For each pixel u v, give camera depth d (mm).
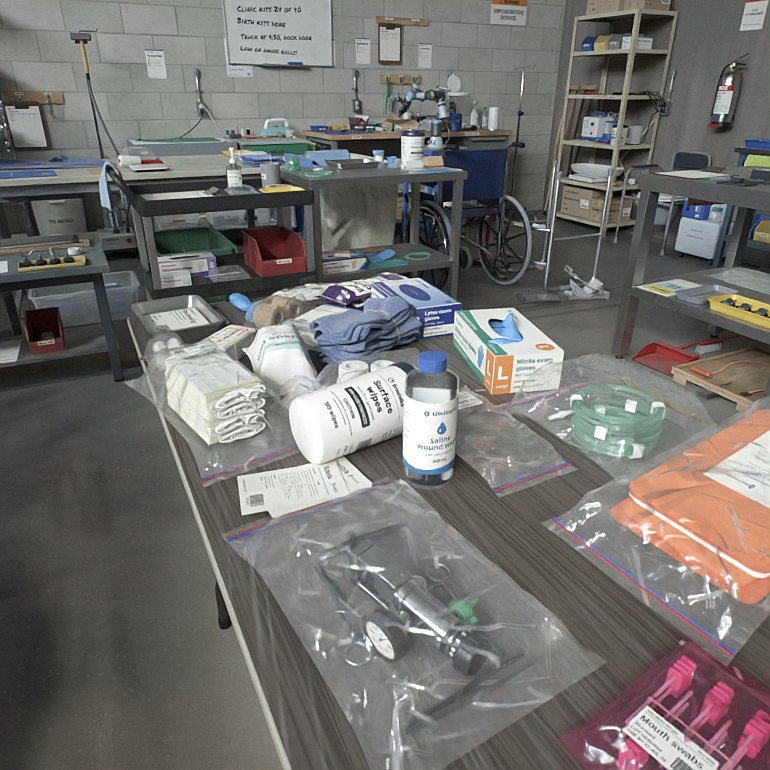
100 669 1440
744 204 2351
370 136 5064
